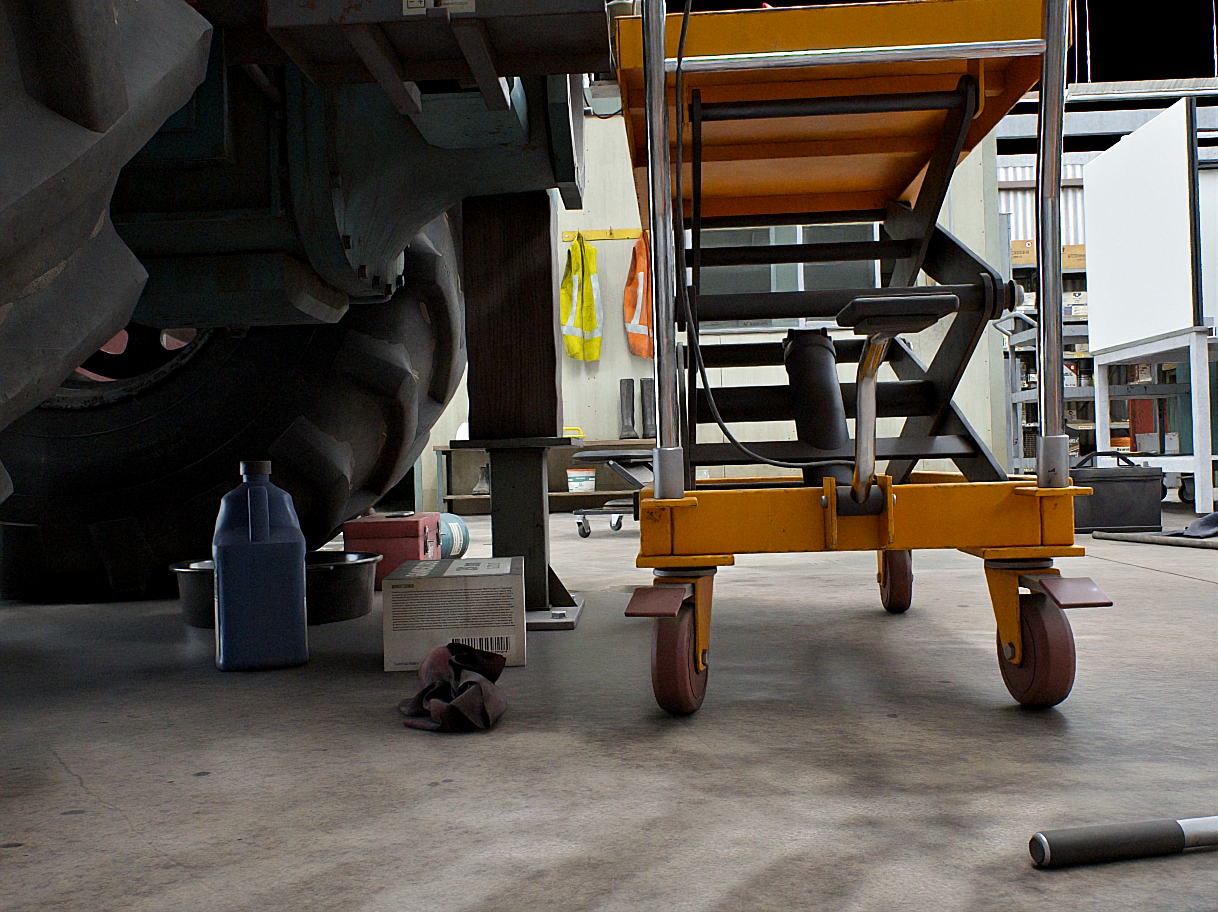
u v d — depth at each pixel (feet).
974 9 4.223
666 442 4.154
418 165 5.969
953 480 5.594
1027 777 3.350
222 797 3.403
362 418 8.852
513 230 7.039
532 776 3.526
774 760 3.625
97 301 3.829
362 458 9.148
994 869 2.622
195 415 8.786
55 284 3.665
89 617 7.944
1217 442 18.796
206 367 8.848
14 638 6.999
